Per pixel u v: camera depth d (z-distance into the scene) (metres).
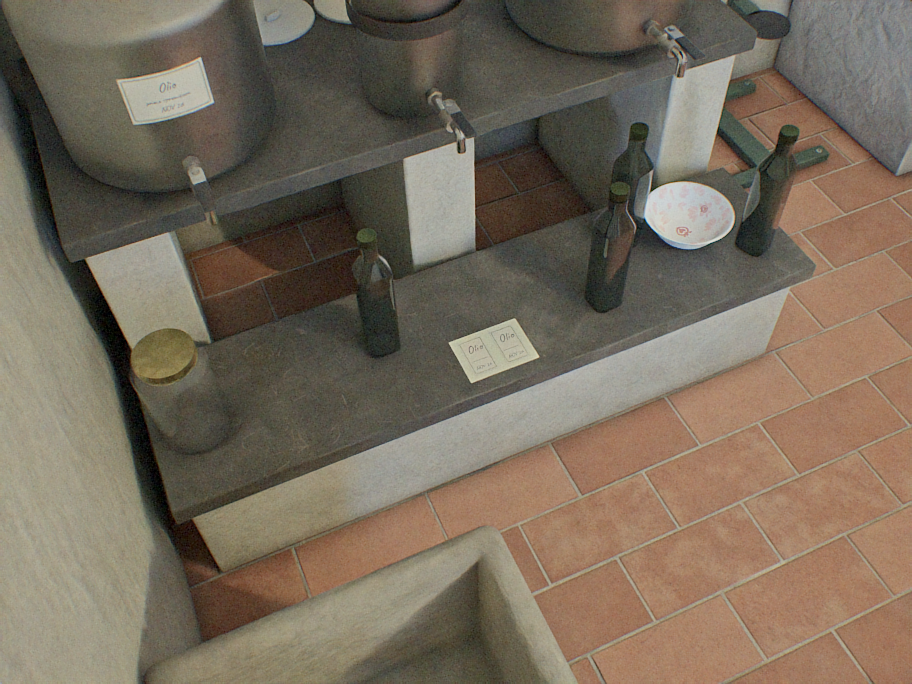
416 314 1.726
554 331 1.690
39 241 1.453
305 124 1.585
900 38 2.183
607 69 1.656
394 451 1.666
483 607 1.193
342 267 2.217
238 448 1.554
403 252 1.868
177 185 1.465
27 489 0.866
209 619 1.678
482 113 1.589
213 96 1.385
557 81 1.638
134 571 1.244
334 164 1.524
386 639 1.173
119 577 1.136
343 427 1.574
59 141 1.578
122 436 1.576
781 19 2.183
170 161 1.426
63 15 1.254
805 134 2.467
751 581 1.692
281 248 2.263
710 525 1.764
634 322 1.697
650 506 1.793
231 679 1.065
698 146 1.921
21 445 0.901
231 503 1.569
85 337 1.563
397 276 2.012
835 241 2.218
